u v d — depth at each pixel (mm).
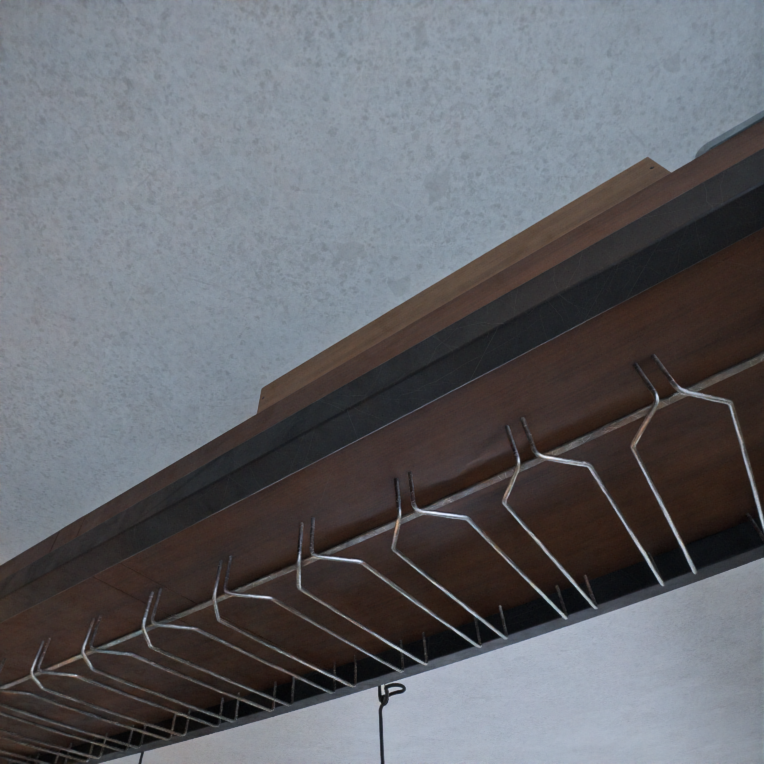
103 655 663
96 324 713
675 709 1903
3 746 913
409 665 647
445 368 342
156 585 554
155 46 508
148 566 530
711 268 336
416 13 501
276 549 518
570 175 611
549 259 339
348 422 369
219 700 775
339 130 569
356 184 608
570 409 412
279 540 508
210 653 667
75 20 488
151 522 434
